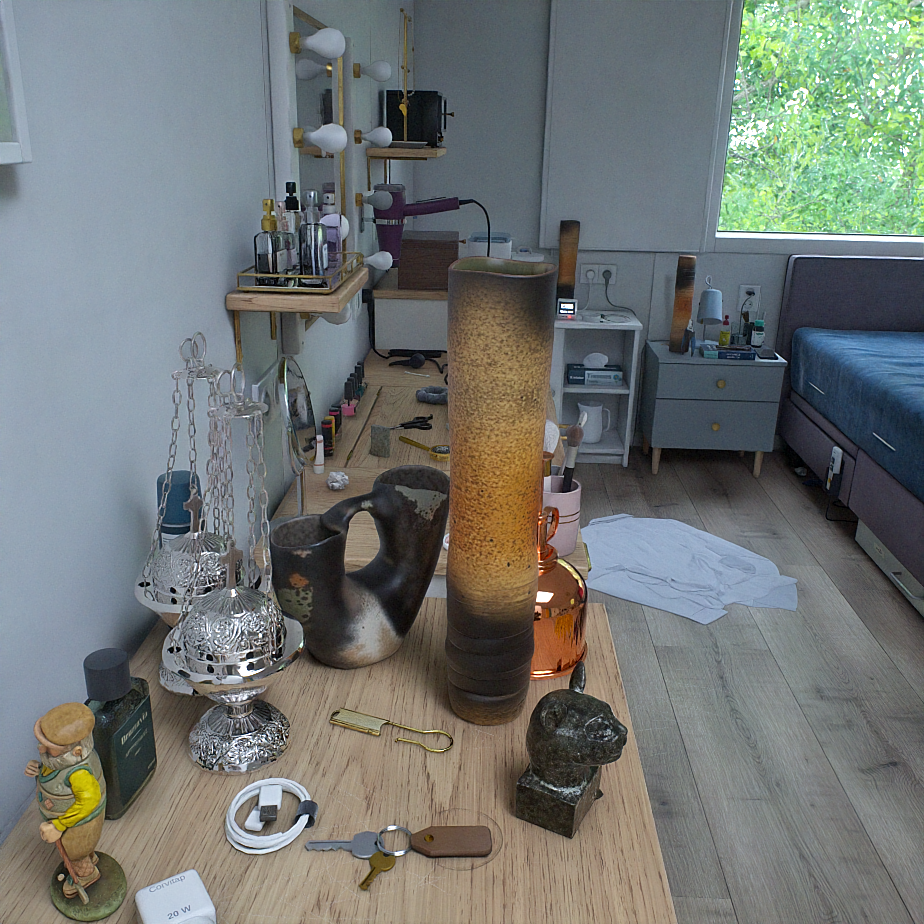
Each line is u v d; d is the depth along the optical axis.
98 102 0.781
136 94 0.863
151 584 0.787
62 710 0.542
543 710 0.617
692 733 2.151
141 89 0.875
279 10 1.323
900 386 2.895
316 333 1.793
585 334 3.953
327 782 0.695
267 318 1.397
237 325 1.213
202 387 1.091
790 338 3.833
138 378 0.891
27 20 0.660
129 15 0.841
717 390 3.621
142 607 0.921
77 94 0.742
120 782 0.643
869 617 2.694
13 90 0.604
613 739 0.625
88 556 0.791
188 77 1.006
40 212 0.688
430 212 2.308
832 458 3.250
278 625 0.697
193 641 0.675
